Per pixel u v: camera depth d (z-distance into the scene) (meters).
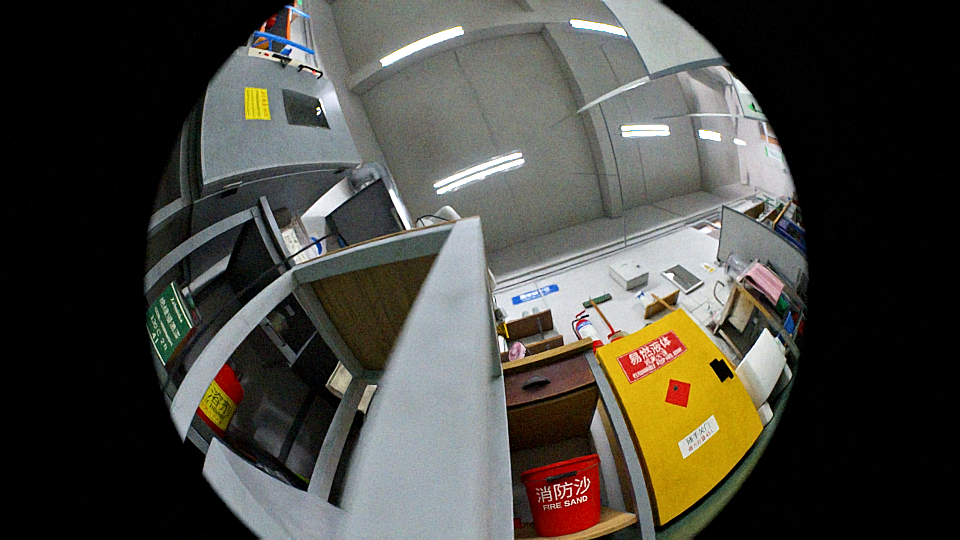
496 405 0.355
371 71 1.670
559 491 0.318
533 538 0.223
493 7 1.142
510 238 3.516
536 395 0.562
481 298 0.111
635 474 0.221
